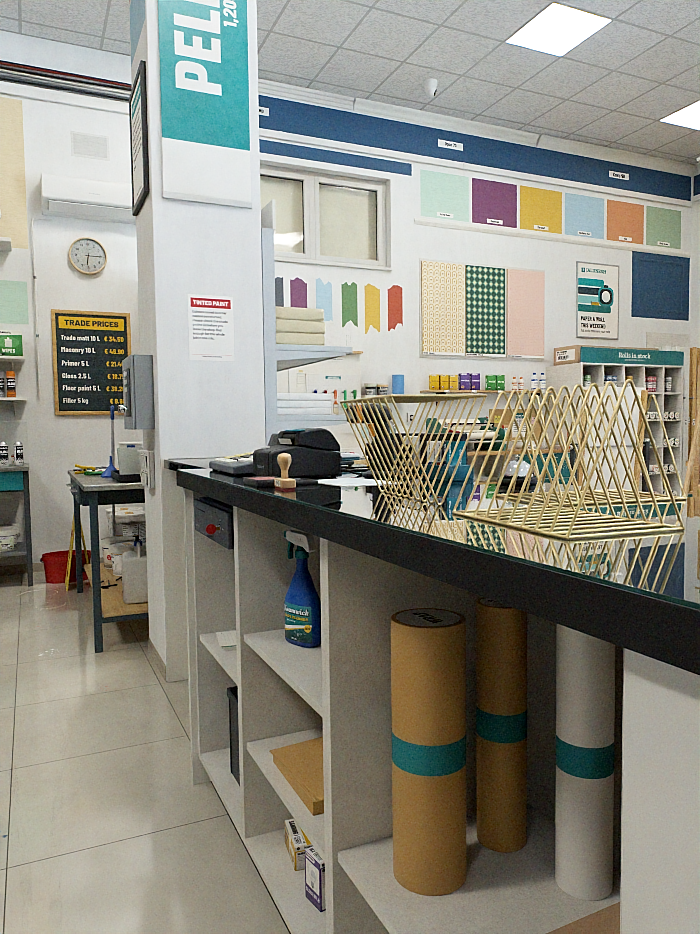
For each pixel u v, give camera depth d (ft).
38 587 17.063
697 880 1.722
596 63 19.997
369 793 4.180
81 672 11.021
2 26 17.776
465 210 23.942
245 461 6.361
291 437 5.885
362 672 4.118
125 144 19.322
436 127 23.311
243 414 10.836
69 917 5.475
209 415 10.618
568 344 26.094
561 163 25.520
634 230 27.138
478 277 24.185
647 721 1.845
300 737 5.926
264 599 5.849
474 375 23.913
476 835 4.251
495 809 4.071
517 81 20.983
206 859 6.189
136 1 10.657
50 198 18.055
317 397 11.503
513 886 3.776
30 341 18.601
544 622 4.392
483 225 24.275
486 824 4.112
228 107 10.462
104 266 19.125
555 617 2.049
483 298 24.315
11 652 12.067
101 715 9.348
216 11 10.309
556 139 25.067
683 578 2.026
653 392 25.555
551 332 25.737
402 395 3.555
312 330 11.367
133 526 17.966
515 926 3.475
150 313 10.599
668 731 1.784
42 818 6.880
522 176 24.683
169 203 10.213
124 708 9.573
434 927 3.476
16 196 18.284
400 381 22.718
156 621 11.226
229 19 10.390
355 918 4.185
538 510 3.355
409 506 3.940
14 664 11.443
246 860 6.167
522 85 21.237
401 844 3.773
